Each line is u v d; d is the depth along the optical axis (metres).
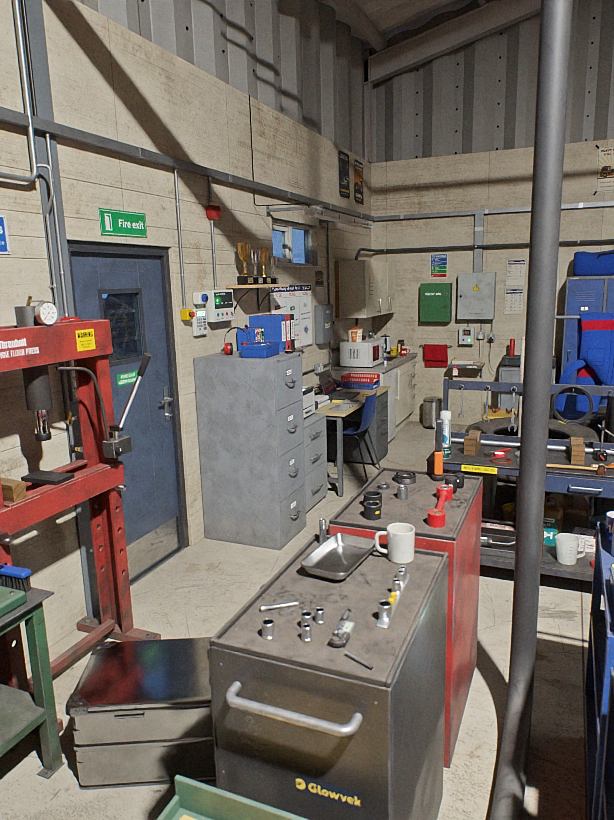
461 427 7.533
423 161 7.233
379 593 1.608
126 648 2.507
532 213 2.139
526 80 6.685
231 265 4.564
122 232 3.439
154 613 3.431
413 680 1.445
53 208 2.953
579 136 6.652
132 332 17.409
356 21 6.206
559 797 2.156
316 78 5.898
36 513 2.530
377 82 7.215
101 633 3.061
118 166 3.389
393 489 2.404
